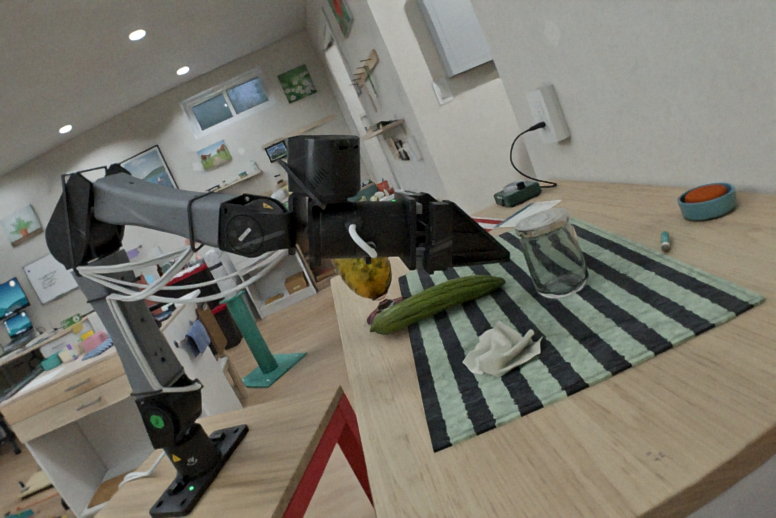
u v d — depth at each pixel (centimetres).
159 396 60.9
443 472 36.4
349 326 77.4
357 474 78.5
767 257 43.0
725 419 28.4
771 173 54.3
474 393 44.3
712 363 33.9
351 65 311.7
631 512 25.6
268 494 56.2
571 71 88.4
